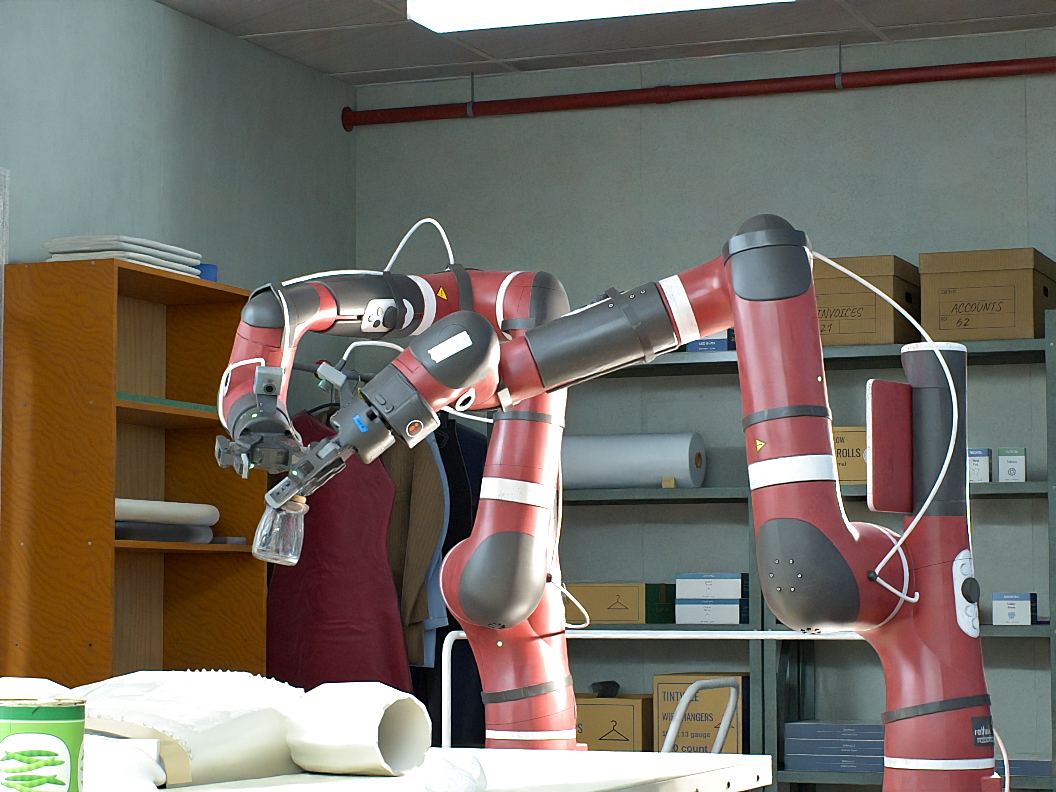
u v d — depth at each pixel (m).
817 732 7.409
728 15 7.521
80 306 6.430
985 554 7.659
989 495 7.635
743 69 8.052
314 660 7.495
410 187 8.454
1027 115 7.706
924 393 3.212
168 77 7.385
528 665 3.843
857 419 7.835
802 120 7.968
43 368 6.457
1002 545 7.642
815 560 3.072
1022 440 7.642
